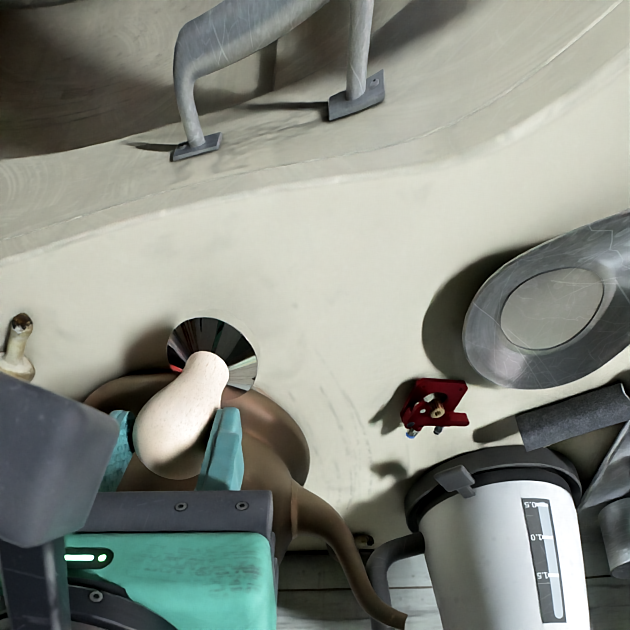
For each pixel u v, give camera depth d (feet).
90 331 1.023
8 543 0.258
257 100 1.019
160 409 0.691
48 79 1.936
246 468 1.101
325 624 1.926
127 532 0.470
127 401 1.109
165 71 1.736
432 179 0.688
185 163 0.915
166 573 0.415
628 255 0.760
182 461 0.704
